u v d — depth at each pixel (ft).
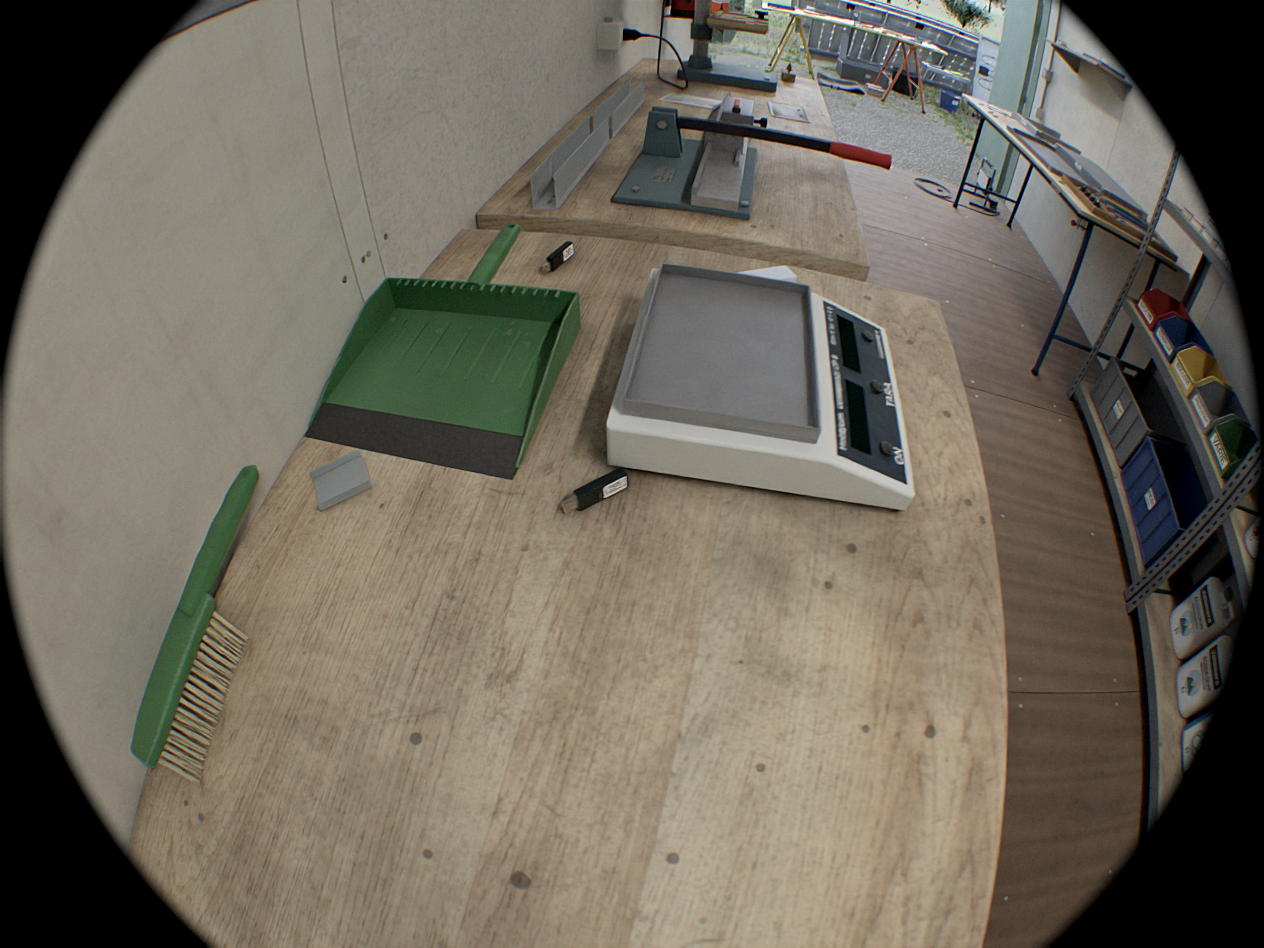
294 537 1.520
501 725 1.228
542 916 0.942
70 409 0.787
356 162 1.684
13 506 0.619
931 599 1.420
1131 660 3.919
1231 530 2.717
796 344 1.736
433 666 1.310
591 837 1.069
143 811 0.905
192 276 1.119
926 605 1.410
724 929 0.922
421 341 2.038
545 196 2.793
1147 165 4.757
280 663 1.274
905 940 0.846
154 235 0.934
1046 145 6.342
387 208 1.975
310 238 1.583
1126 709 3.602
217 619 1.257
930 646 1.334
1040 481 5.382
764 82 4.399
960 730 1.180
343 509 1.588
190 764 1.043
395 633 1.358
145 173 0.824
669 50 6.742
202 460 1.308
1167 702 3.245
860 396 1.678
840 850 1.024
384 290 2.068
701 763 1.179
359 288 1.955
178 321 1.111
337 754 1.143
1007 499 5.231
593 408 1.839
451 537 1.541
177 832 0.902
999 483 5.364
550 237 2.516
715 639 1.371
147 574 1.105
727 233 2.561
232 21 0.842
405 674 1.292
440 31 1.837
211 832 0.935
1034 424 5.938
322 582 1.435
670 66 5.023
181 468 1.223
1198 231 3.155
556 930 0.922
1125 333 6.096
